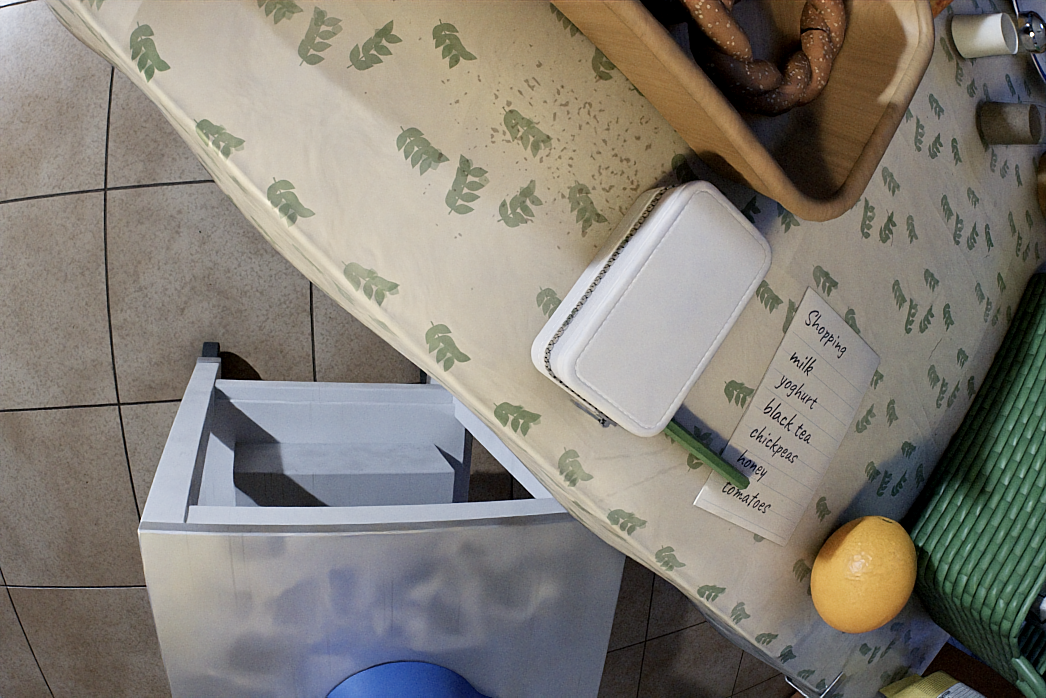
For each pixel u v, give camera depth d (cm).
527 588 49.8
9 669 80.9
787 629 42.0
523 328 28.9
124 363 85.7
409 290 26.5
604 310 25.0
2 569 79.5
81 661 88.1
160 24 19.9
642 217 27.5
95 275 81.2
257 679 42.1
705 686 153.3
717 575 37.3
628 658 138.7
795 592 41.2
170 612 38.5
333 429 79.7
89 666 88.9
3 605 79.9
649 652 141.0
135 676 93.3
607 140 28.7
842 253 36.2
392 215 25.6
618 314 25.2
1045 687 31.2
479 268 27.5
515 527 48.2
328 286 30.3
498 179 27.0
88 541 86.8
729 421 34.9
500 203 27.3
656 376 25.9
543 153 27.6
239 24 21.3
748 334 34.2
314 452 75.7
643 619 137.5
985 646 40.7
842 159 28.2
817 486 39.2
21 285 75.7
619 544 40.1
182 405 63.7
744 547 37.7
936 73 37.8
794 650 43.2
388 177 25.2
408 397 84.3
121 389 86.1
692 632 145.4
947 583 38.9
